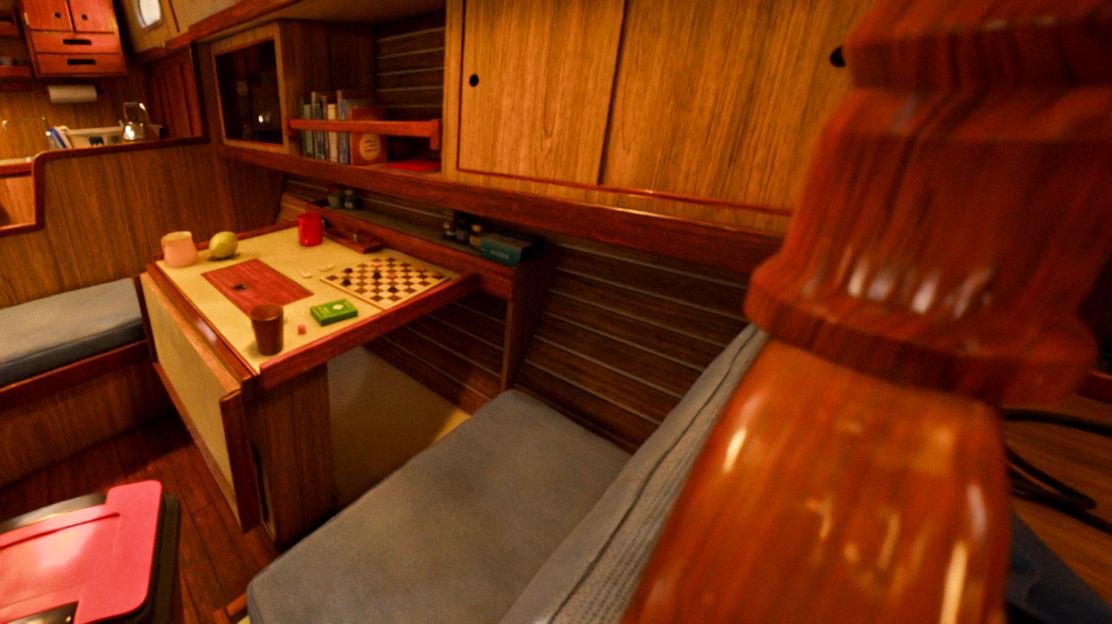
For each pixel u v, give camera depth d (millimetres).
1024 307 94
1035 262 91
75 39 2211
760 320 131
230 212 2074
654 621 84
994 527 76
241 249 1411
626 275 1009
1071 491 309
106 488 1389
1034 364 93
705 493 93
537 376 1110
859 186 107
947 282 98
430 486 786
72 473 1453
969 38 89
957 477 82
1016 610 254
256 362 801
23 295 1640
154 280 1246
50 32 2151
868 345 107
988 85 90
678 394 909
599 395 1007
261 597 630
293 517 1187
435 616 591
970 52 90
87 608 611
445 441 889
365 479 1283
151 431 1622
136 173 1779
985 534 75
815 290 117
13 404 1282
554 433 884
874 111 105
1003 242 92
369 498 772
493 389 1179
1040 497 311
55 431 1437
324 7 1225
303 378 1086
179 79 2164
